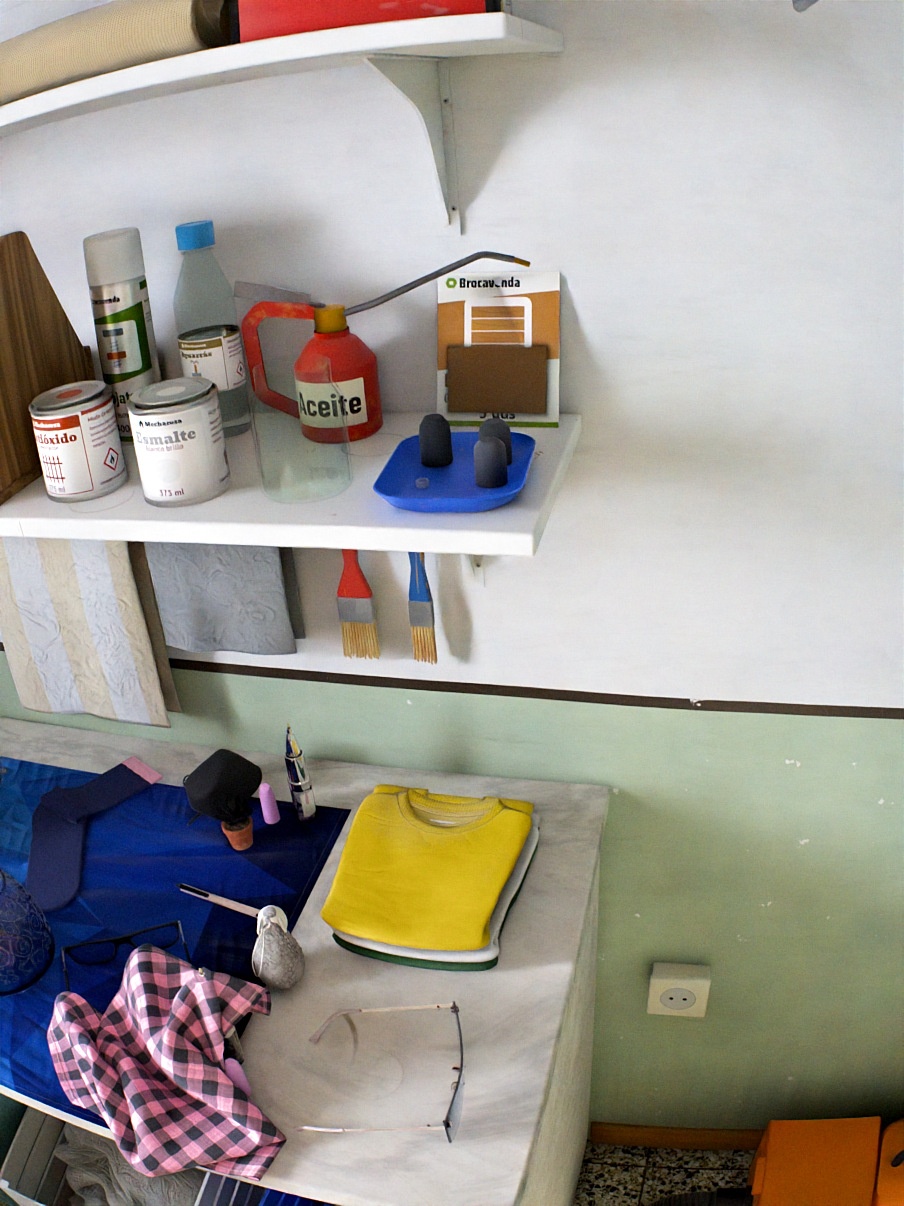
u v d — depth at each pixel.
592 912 1.245
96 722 1.393
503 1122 0.811
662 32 0.808
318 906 1.074
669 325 0.948
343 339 0.953
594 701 1.177
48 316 0.961
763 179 0.856
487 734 1.235
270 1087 0.855
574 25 0.824
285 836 1.179
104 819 1.217
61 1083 0.836
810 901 1.254
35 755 1.346
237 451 0.986
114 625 1.203
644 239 0.913
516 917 1.043
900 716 1.092
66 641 1.250
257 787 1.259
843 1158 1.304
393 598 1.171
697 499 1.027
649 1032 1.453
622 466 1.029
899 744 1.109
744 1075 1.467
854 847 1.195
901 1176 1.220
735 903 1.283
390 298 0.932
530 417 0.982
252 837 1.166
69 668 1.271
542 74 0.856
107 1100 0.786
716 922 1.307
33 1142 1.403
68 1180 1.395
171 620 1.190
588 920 1.199
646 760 1.201
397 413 1.051
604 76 0.843
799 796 1.176
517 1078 0.855
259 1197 1.534
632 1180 1.550
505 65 0.859
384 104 0.902
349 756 1.304
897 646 1.051
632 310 0.950
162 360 1.092
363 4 0.641
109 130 0.969
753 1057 1.438
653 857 1.273
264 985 0.972
